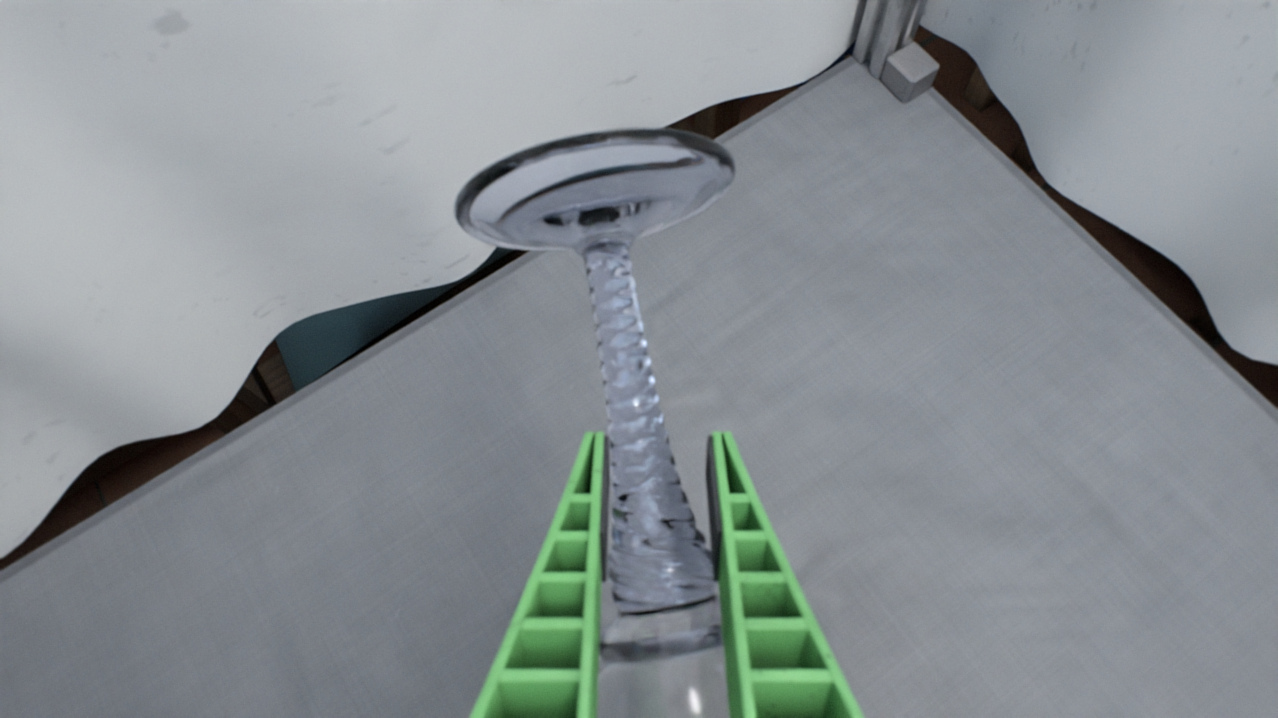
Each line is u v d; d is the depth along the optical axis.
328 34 0.252
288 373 0.917
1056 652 0.323
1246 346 0.361
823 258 0.393
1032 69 0.392
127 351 0.314
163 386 0.339
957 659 0.323
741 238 0.399
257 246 0.335
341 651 0.335
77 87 0.243
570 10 0.331
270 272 0.353
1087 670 0.320
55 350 0.291
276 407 0.376
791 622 0.144
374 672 0.331
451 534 0.351
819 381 0.369
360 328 0.875
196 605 0.344
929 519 0.344
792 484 0.352
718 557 0.166
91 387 0.318
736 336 0.379
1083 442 0.353
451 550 0.348
